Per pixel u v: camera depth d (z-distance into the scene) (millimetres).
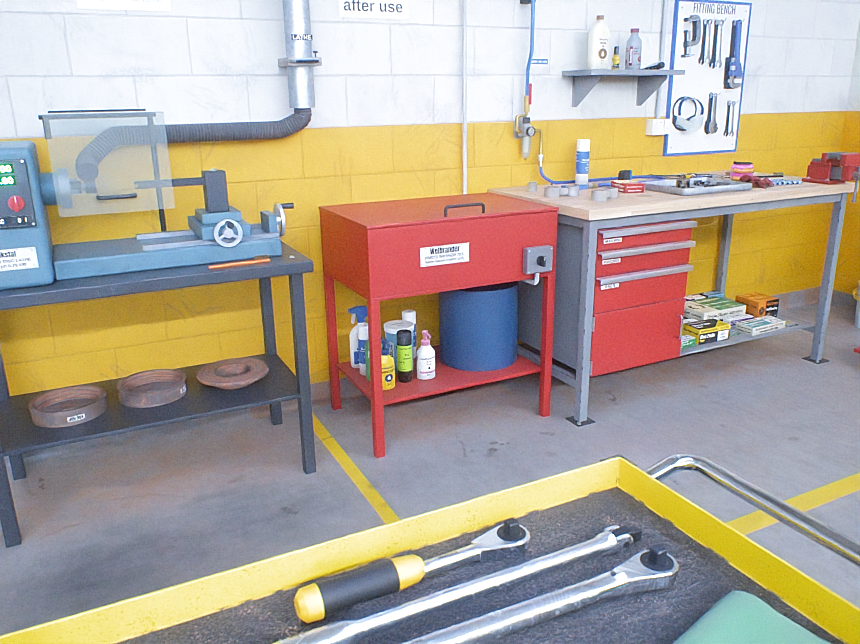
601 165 3600
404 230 2537
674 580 700
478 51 3136
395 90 3012
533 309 3264
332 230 2812
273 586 701
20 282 2069
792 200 3250
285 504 2436
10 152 1976
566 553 727
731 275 4244
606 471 872
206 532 2284
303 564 710
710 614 641
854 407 3117
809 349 3818
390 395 2770
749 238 4232
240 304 2951
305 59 2585
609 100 3519
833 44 4128
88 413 2348
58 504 2450
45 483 2585
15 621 1902
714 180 3372
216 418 3032
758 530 2257
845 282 4490
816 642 619
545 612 647
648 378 3462
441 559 722
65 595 2000
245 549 2196
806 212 4403
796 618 659
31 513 2399
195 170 2735
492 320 2936
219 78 2689
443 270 2651
